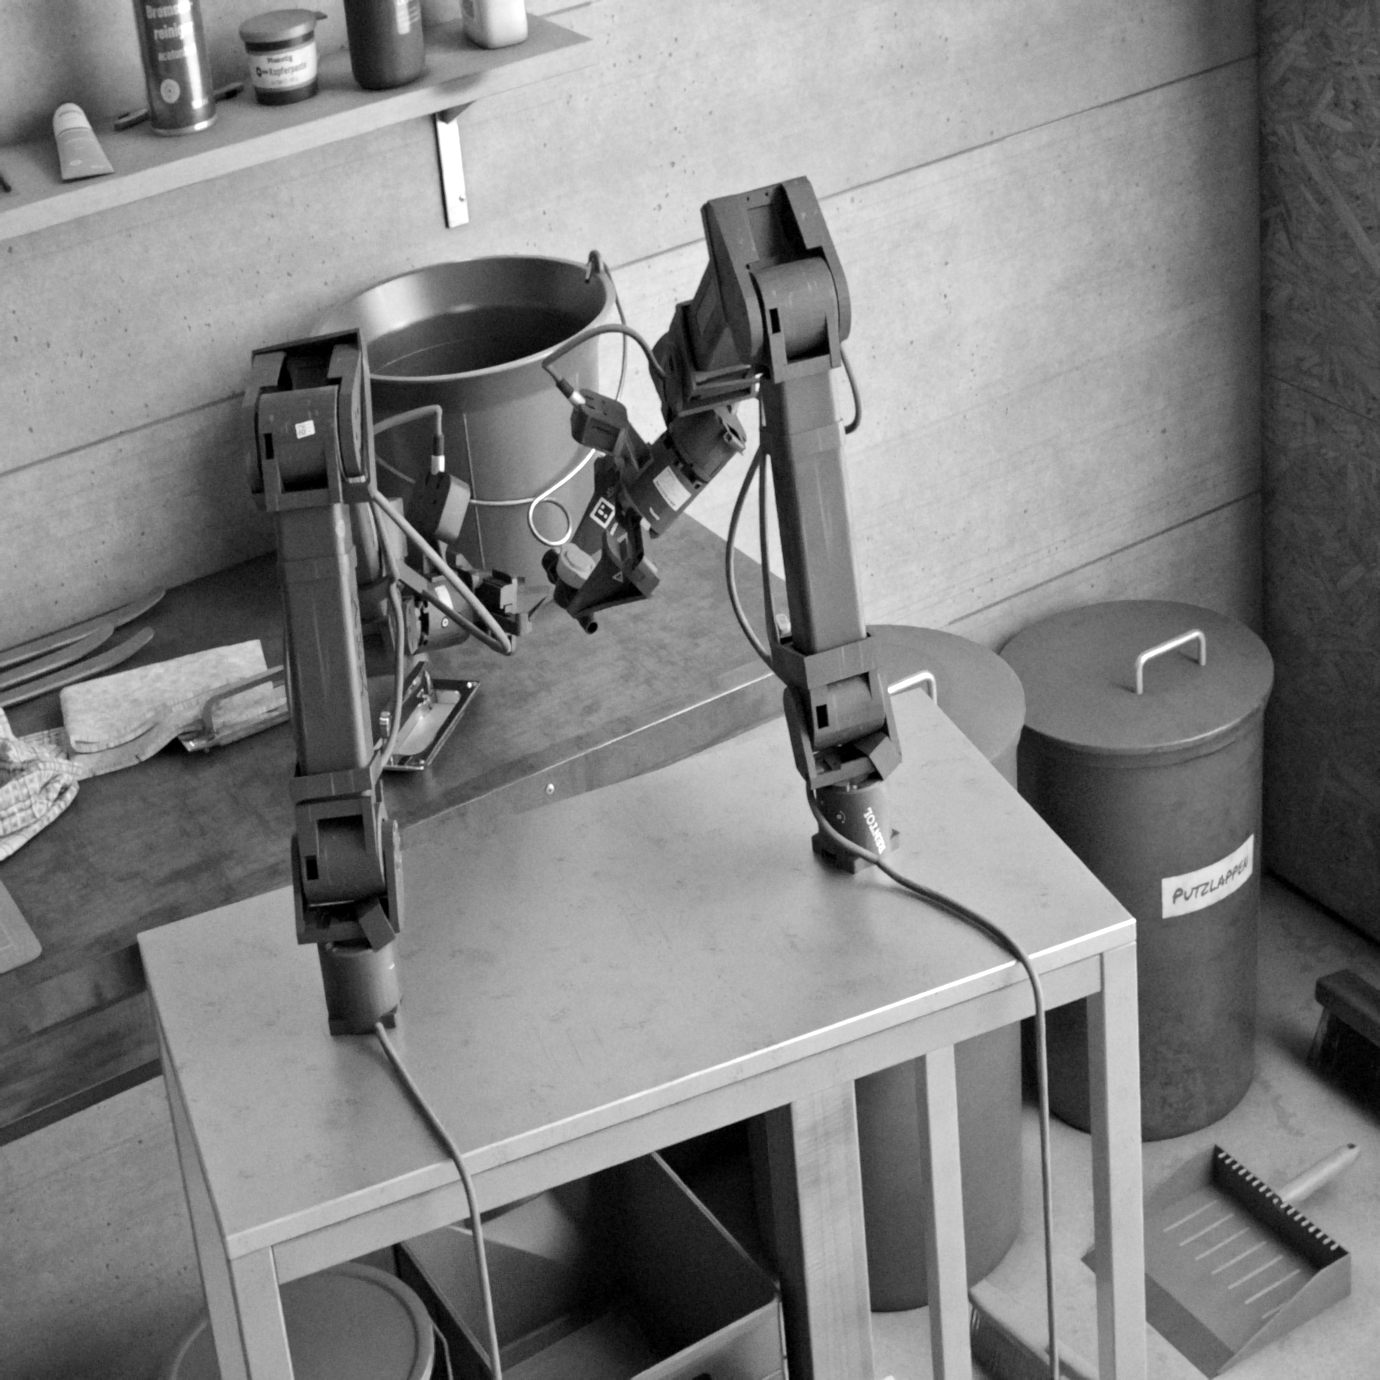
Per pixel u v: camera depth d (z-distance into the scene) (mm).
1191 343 3415
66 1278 2920
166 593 2746
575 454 2592
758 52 2955
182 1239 2986
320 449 1914
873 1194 3023
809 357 2025
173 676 2541
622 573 2329
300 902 1969
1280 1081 3370
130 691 2525
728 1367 2753
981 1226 3085
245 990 2056
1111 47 3214
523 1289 3091
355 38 2531
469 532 2565
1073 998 2004
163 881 2254
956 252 3176
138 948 2177
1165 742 3068
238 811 2342
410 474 2551
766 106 2980
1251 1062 3351
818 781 2076
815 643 2064
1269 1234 3122
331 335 1994
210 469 2746
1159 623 3273
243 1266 1812
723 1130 3365
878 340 3151
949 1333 2556
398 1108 1903
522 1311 3099
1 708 2556
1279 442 3494
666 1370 2703
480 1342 3079
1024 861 2085
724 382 2234
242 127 2494
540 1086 1906
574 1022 1969
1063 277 3273
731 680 2441
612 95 2873
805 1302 2756
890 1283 3070
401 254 2793
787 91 2989
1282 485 3511
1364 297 3276
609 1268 3151
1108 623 3288
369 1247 1846
